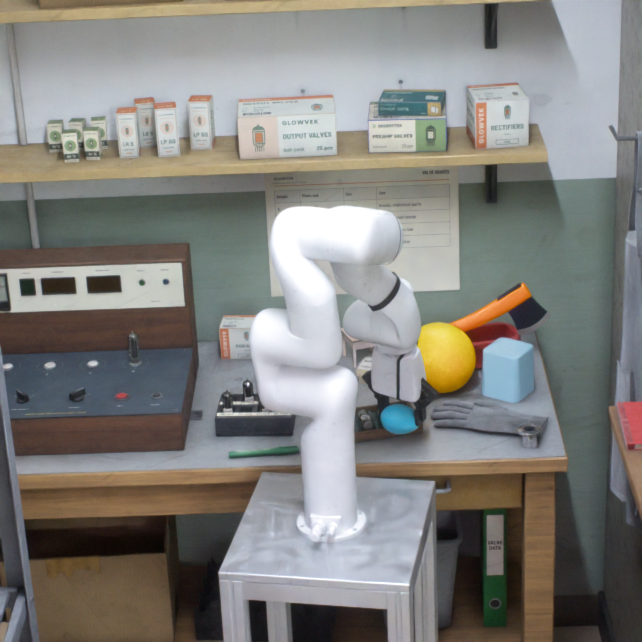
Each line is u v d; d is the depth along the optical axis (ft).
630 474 8.928
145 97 11.856
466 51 11.690
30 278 11.632
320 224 9.057
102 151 11.743
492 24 11.368
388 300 9.785
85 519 12.819
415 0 10.755
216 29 11.650
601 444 12.935
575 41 11.650
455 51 11.691
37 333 11.821
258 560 9.695
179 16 11.616
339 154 11.451
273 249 9.119
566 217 12.180
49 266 11.612
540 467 10.786
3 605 7.937
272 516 10.135
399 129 11.365
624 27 11.436
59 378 11.481
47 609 12.096
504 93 11.429
